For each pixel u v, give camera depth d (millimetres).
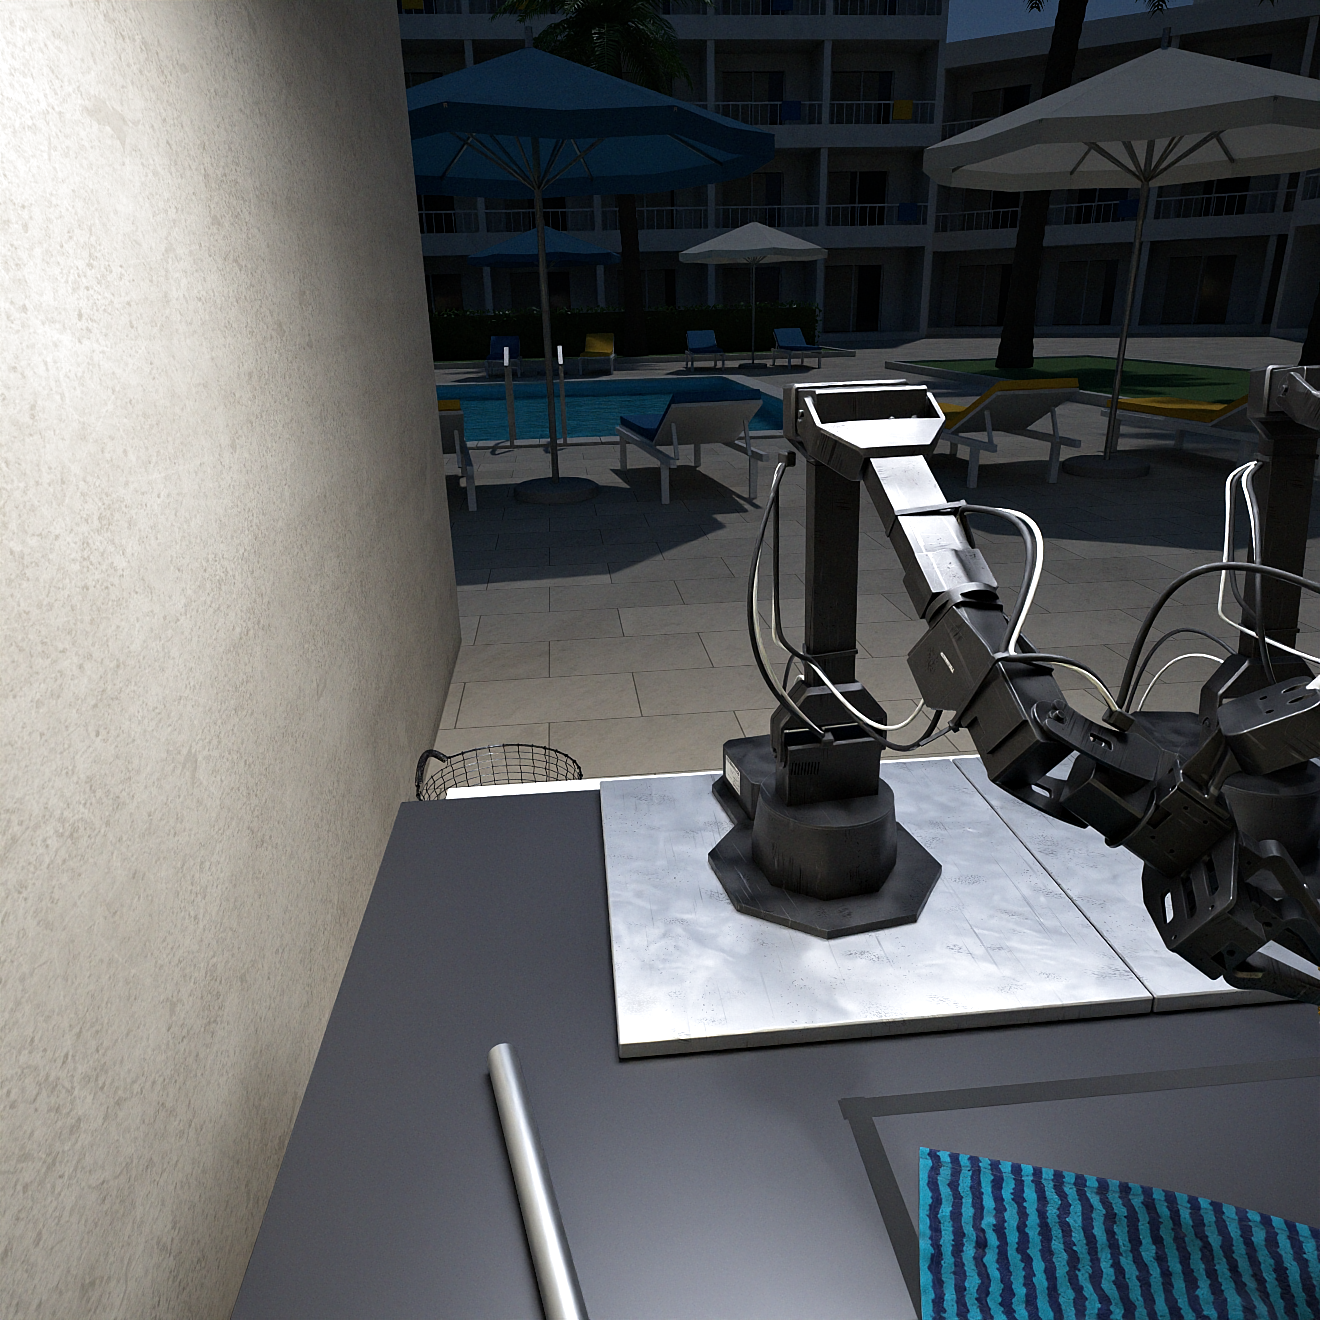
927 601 598
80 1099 793
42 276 810
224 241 1273
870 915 819
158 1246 916
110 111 957
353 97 2226
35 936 742
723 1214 582
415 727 2569
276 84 1574
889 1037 718
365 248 2263
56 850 779
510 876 934
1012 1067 687
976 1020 721
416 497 2829
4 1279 679
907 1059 697
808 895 847
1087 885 868
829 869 830
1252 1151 615
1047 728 514
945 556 608
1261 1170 602
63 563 816
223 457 1221
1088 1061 691
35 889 746
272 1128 1255
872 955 783
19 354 768
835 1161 616
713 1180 604
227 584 1208
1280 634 867
